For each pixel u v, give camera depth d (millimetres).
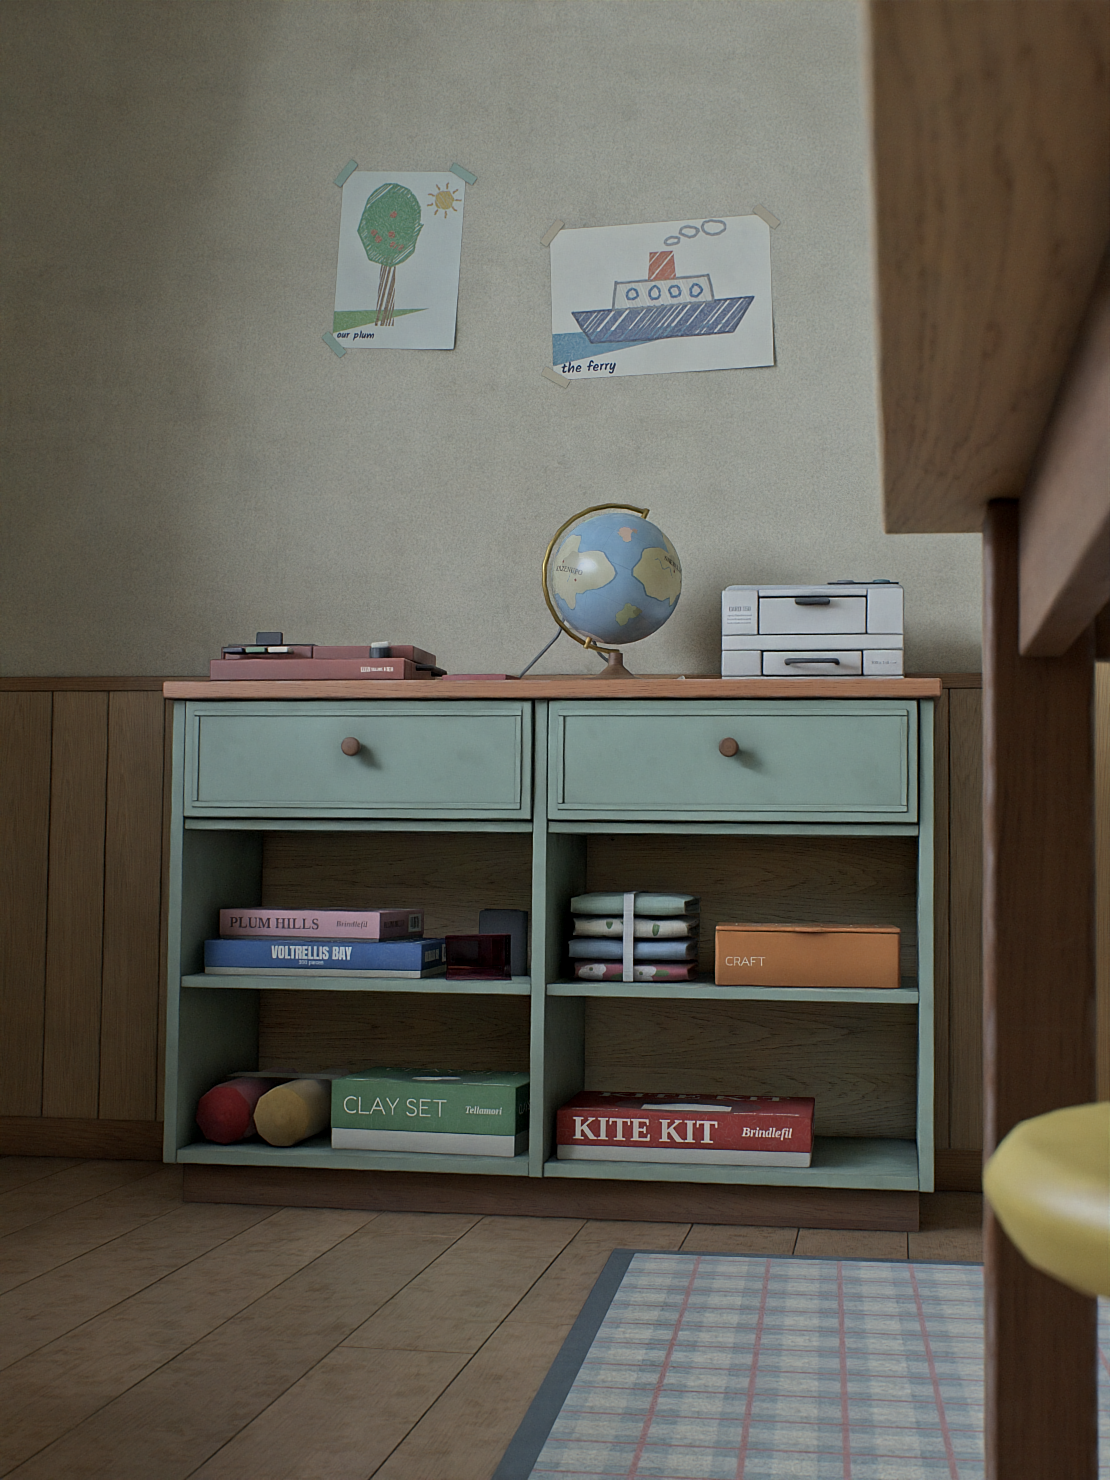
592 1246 2721
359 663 3045
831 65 3352
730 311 3353
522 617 3382
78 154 3570
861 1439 1816
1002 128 486
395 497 3432
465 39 3462
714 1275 2517
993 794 974
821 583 3301
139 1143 3428
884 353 704
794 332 3334
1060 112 475
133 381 3525
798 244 3343
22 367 3562
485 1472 1725
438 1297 2399
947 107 472
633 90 3407
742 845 3280
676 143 3388
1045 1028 963
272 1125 3029
